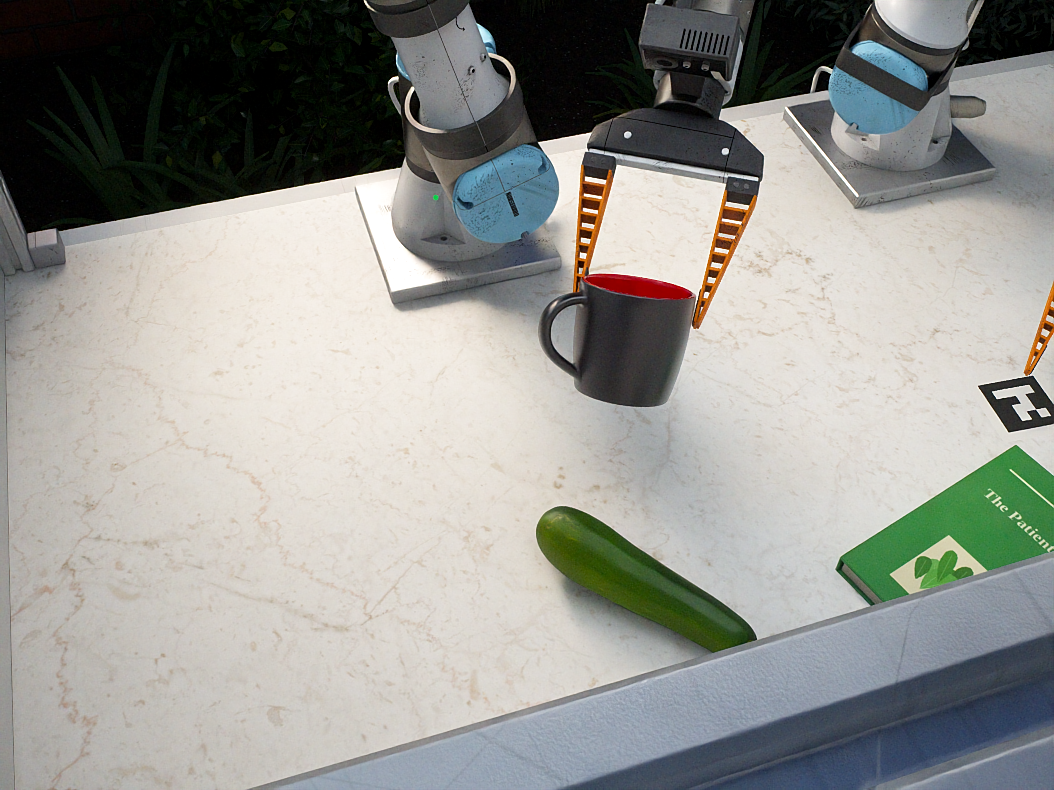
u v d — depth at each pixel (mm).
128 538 906
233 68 2164
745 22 873
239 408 999
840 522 924
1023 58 1405
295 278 1113
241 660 835
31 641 842
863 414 1003
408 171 1076
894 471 960
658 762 111
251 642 845
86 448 967
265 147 2439
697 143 847
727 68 790
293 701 813
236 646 842
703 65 791
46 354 1040
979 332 1074
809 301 1099
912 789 109
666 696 116
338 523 918
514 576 886
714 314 1086
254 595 872
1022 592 124
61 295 1093
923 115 1176
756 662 118
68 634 847
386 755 111
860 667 118
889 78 1019
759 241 1158
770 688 116
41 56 3028
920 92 1014
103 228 1165
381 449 970
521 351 1050
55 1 2926
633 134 856
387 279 1089
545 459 965
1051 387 1027
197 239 1151
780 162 1248
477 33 844
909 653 119
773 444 979
